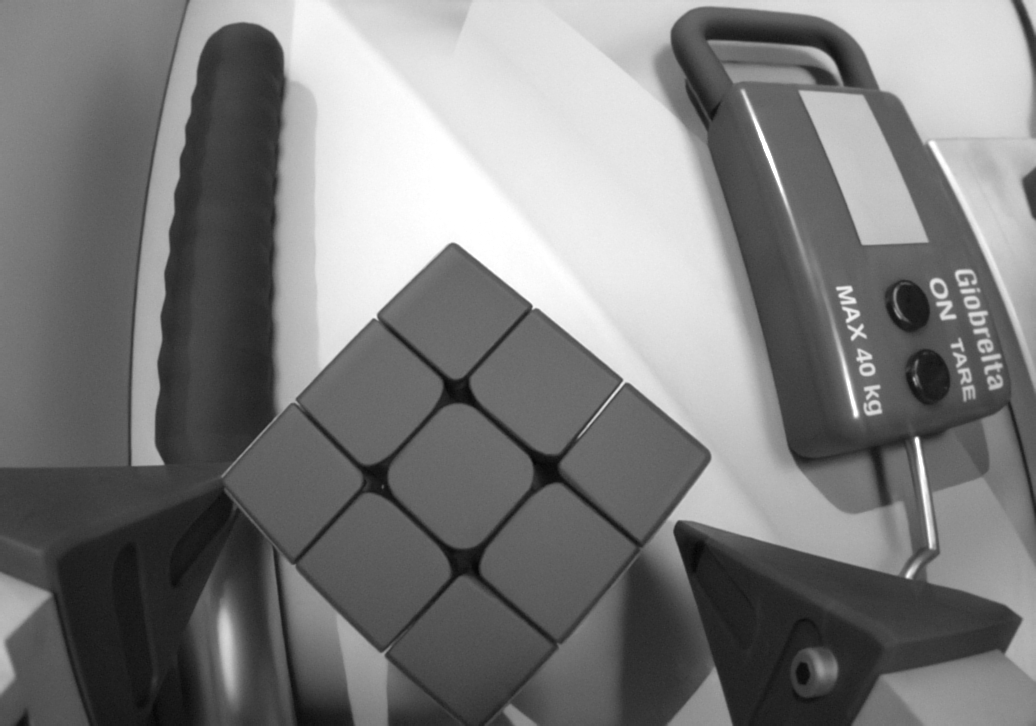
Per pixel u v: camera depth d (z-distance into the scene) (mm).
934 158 153
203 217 127
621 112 171
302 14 188
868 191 128
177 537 65
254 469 82
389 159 166
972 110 180
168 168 167
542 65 178
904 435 115
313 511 81
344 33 184
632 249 156
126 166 149
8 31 89
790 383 131
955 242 125
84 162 126
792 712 56
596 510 83
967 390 112
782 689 61
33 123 103
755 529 132
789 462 137
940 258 123
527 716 119
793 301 126
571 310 150
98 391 126
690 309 151
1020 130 178
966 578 125
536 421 85
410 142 168
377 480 93
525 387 86
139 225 156
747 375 145
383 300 152
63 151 116
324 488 82
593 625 126
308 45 183
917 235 125
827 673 51
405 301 91
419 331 89
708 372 145
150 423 141
